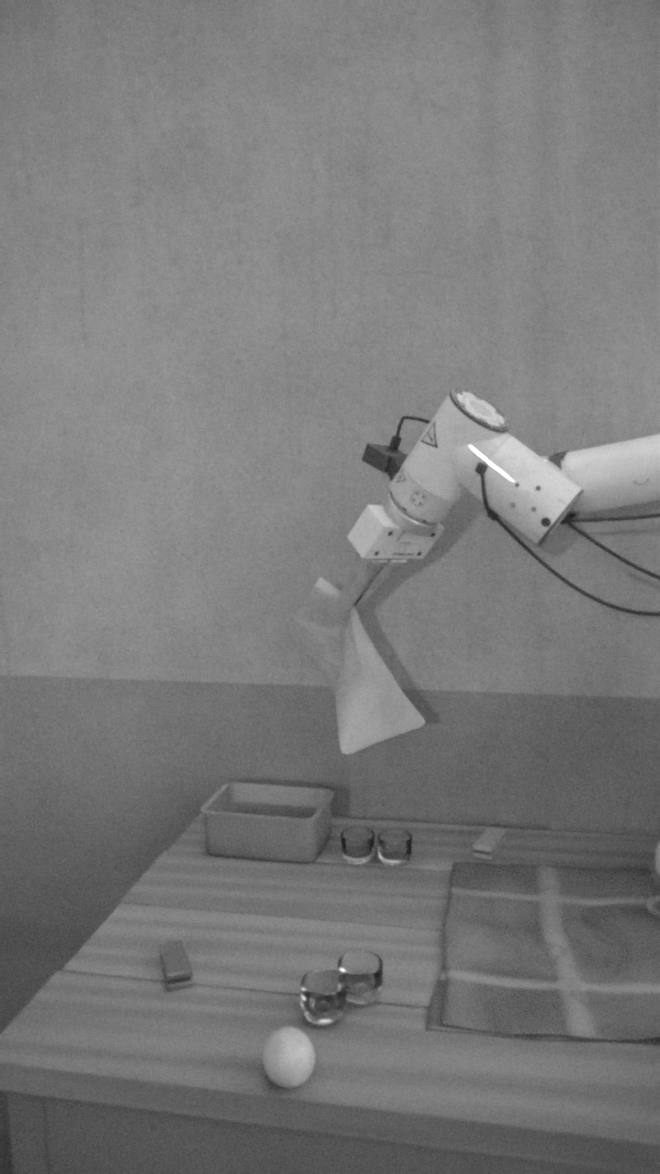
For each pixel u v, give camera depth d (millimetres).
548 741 1316
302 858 1231
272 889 1168
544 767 1323
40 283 1356
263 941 1047
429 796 1363
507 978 964
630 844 1276
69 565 1417
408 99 1219
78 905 1507
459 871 1198
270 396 1316
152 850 1465
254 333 1306
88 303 1347
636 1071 825
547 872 1187
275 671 1379
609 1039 863
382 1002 933
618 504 1143
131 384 1353
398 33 1209
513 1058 845
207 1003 935
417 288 1254
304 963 1002
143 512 1380
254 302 1300
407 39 1208
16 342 1377
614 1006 909
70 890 1506
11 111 1324
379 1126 787
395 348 1272
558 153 1194
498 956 1004
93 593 1416
